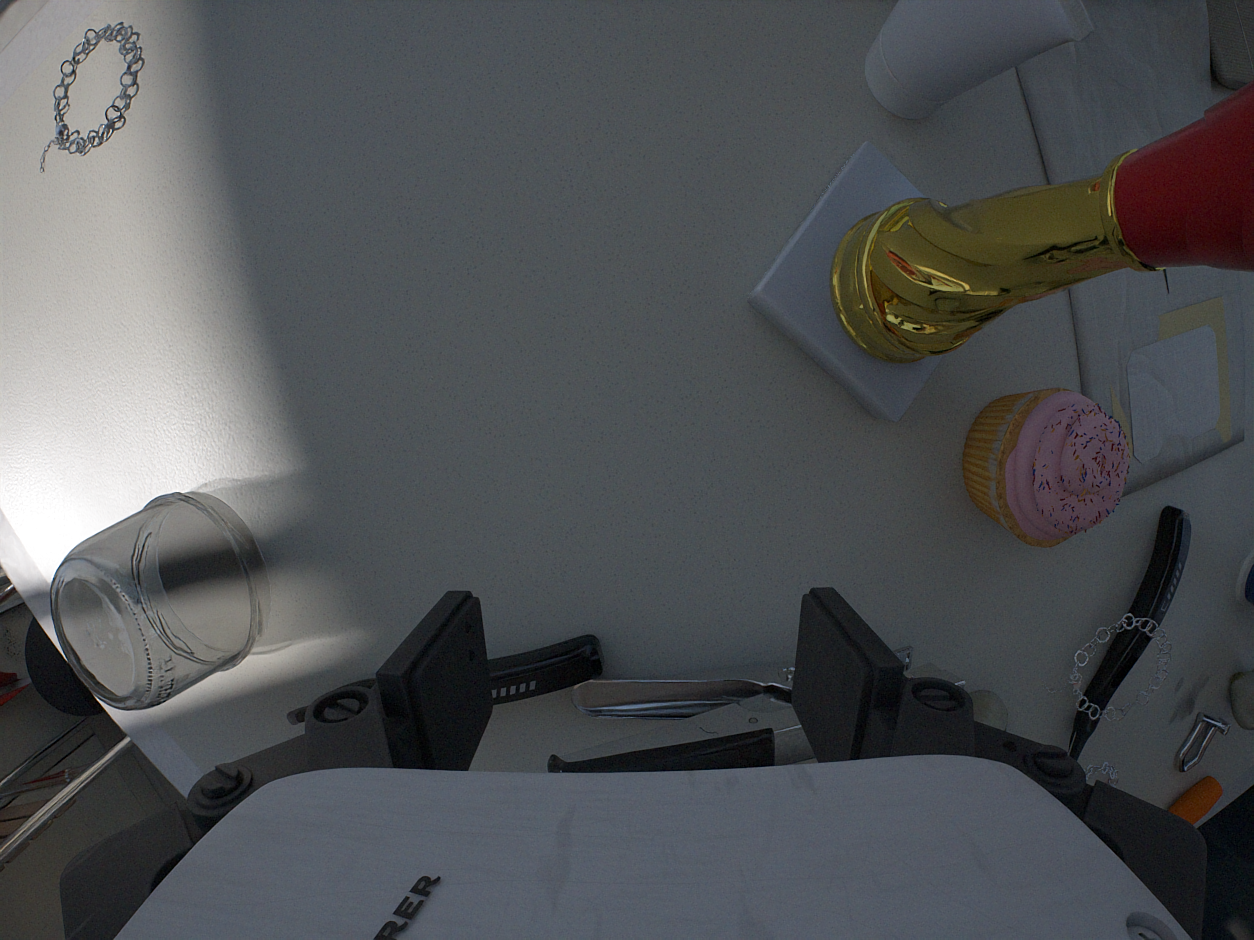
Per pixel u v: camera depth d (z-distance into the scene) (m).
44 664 0.728
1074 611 0.235
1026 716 0.252
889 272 0.129
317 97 0.140
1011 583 0.226
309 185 0.151
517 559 0.203
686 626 0.217
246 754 0.221
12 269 0.132
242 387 0.171
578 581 0.208
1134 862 0.050
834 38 0.151
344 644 0.207
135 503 0.178
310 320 0.167
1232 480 0.222
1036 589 0.228
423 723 0.081
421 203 0.159
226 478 0.181
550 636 0.214
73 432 0.163
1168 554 0.214
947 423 0.200
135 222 0.141
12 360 0.145
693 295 0.179
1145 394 0.200
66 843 0.723
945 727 0.071
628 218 0.169
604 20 0.144
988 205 0.096
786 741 0.179
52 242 0.134
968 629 0.231
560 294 0.175
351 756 0.061
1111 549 0.226
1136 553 0.229
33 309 0.141
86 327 0.150
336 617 0.203
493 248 0.168
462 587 0.204
